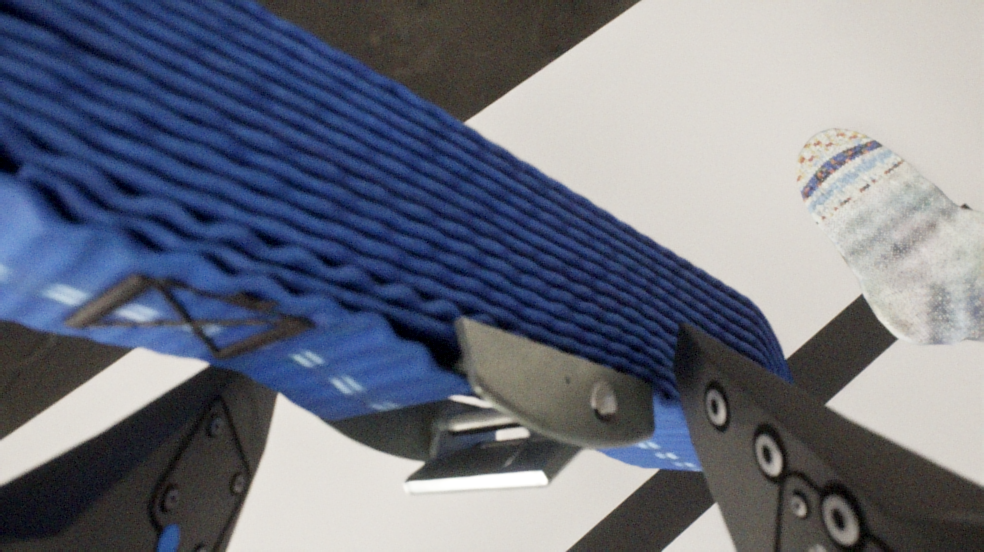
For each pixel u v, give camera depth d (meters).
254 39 0.081
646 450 0.155
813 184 0.462
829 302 0.439
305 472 0.423
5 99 0.060
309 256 0.077
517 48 1.370
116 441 0.086
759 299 0.443
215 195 0.072
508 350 0.094
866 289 0.436
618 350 0.120
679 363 0.125
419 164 0.095
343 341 0.087
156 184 0.067
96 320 0.080
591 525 0.403
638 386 0.117
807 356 0.428
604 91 0.502
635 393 0.115
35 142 0.061
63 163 0.061
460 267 0.096
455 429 0.128
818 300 0.440
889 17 0.509
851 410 0.416
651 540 0.398
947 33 0.501
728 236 0.458
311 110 0.084
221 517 0.103
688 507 0.403
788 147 0.478
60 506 0.074
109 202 0.063
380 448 0.121
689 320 0.146
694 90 0.498
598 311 0.118
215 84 0.075
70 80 0.064
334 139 0.085
